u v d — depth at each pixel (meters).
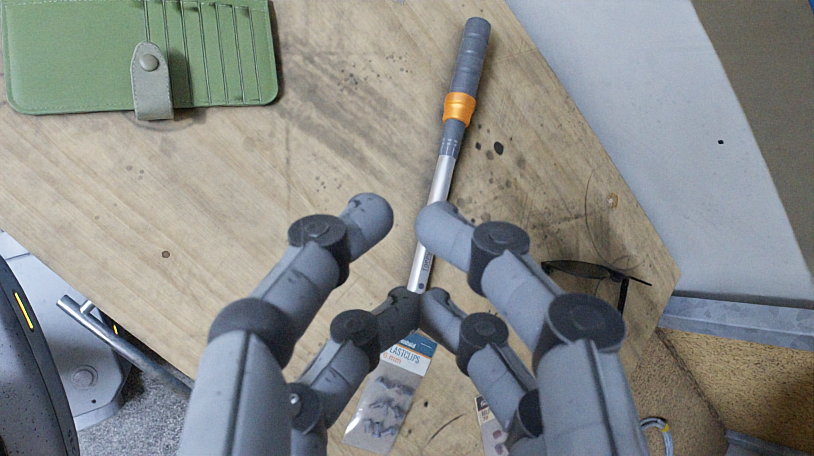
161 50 0.290
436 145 0.407
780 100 0.361
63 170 0.268
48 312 0.768
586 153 0.508
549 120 0.479
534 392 0.119
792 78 0.340
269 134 0.334
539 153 0.471
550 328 0.091
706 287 0.619
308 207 0.348
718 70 0.380
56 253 0.265
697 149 0.459
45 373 0.334
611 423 0.073
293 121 0.343
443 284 0.409
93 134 0.276
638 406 0.650
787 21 0.311
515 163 0.454
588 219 0.507
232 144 0.321
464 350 0.138
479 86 0.433
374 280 0.375
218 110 0.316
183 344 0.302
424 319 0.149
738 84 0.377
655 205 0.564
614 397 0.078
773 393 0.612
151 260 0.294
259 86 0.323
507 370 0.126
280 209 0.338
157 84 0.277
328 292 0.111
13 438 0.298
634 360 0.549
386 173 0.382
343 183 0.363
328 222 0.121
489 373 0.128
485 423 0.431
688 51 0.385
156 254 0.295
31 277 0.755
